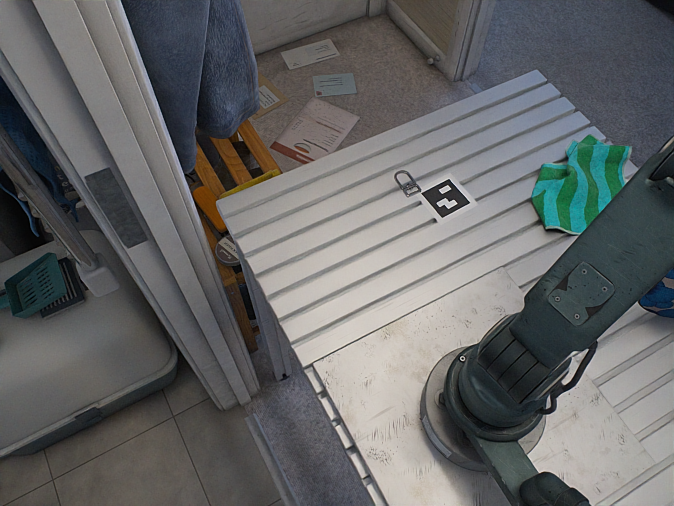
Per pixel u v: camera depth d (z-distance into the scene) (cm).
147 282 89.6
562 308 47.9
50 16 49.2
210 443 151.4
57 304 125.3
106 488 145.5
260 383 160.0
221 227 131.9
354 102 215.9
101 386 136.6
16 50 51.2
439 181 93.5
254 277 85.2
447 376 65.0
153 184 71.6
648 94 219.6
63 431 145.2
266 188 92.4
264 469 148.2
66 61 53.1
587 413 72.9
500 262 85.8
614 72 225.7
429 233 88.3
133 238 79.5
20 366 121.0
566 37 236.0
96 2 51.5
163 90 80.3
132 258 83.0
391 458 69.8
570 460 69.9
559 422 72.2
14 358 121.0
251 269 84.9
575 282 47.4
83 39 52.3
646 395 75.7
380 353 76.7
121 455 149.6
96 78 56.1
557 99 105.0
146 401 156.9
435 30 218.5
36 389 124.7
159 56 75.8
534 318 50.0
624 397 75.5
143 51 75.3
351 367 75.7
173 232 81.2
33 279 126.5
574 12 244.3
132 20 71.6
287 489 145.5
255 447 151.0
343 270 84.8
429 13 217.2
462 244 87.4
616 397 75.5
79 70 54.5
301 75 223.0
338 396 73.7
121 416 154.8
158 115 65.9
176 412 155.5
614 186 93.0
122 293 131.6
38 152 79.7
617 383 76.4
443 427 67.3
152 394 158.0
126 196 72.5
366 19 240.6
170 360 146.2
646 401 75.2
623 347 79.1
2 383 120.1
